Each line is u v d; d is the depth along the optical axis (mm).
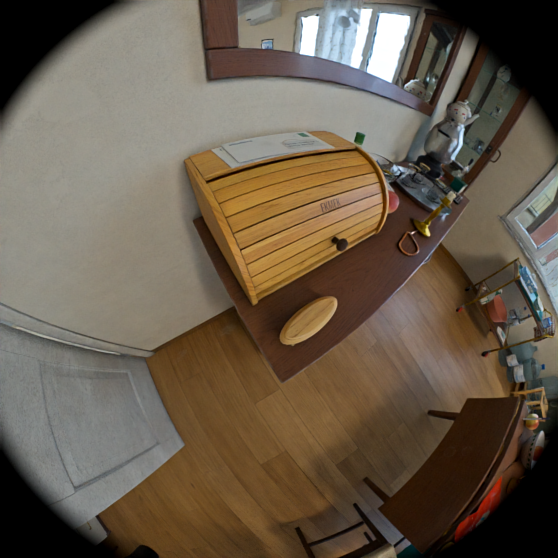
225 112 271
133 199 311
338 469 713
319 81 275
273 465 741
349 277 374
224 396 944
